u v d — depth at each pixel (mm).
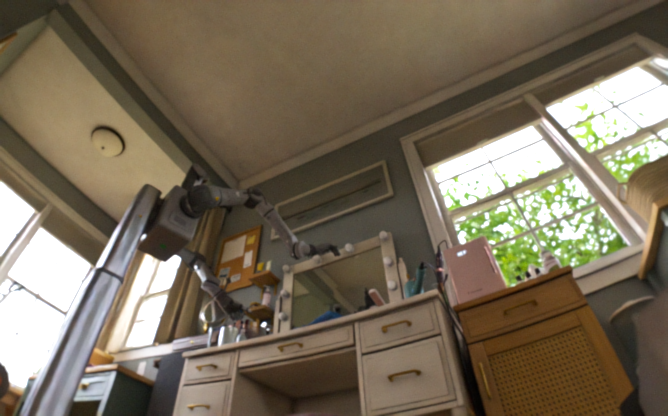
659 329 226
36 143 3006
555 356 871
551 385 822
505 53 2557
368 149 2751
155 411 1440
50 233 2898
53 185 3106
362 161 2679
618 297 1168
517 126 2141
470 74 2665
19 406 1675
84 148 3048
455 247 1343
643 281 1151
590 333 856
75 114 2827
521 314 1004
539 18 2385
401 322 1090
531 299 992
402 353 1041
